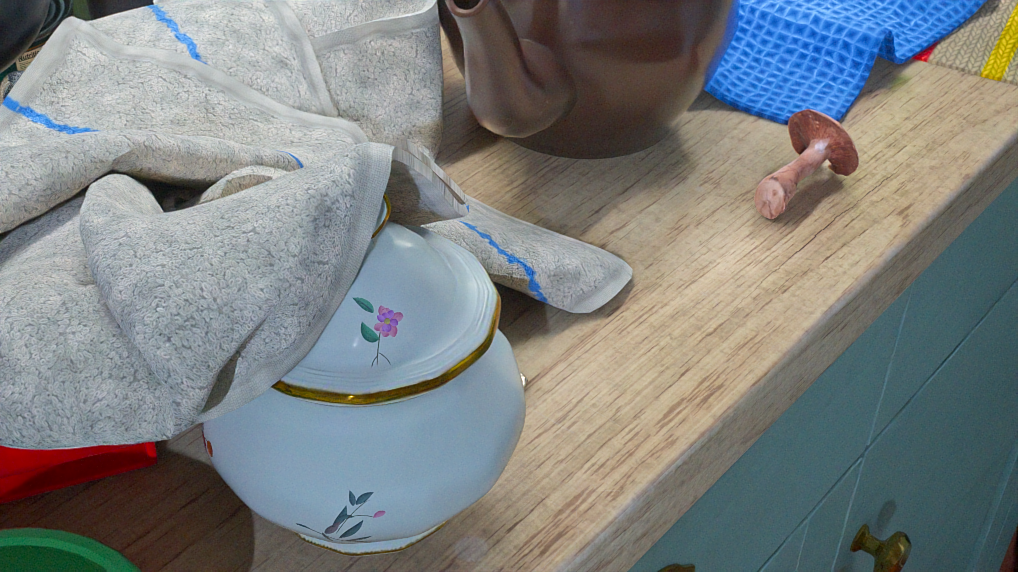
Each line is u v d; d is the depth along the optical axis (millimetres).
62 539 384
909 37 725
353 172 380
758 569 716
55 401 361
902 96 687
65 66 546
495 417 417
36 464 424
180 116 547
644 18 568
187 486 463
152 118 543
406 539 442
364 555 440
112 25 583
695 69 596
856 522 844
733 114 668
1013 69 708
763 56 700
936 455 999
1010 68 709
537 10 569
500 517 456
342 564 438
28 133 528
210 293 359
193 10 590
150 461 467
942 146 650
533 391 506
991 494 1299
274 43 586
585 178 619
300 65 589
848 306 561
